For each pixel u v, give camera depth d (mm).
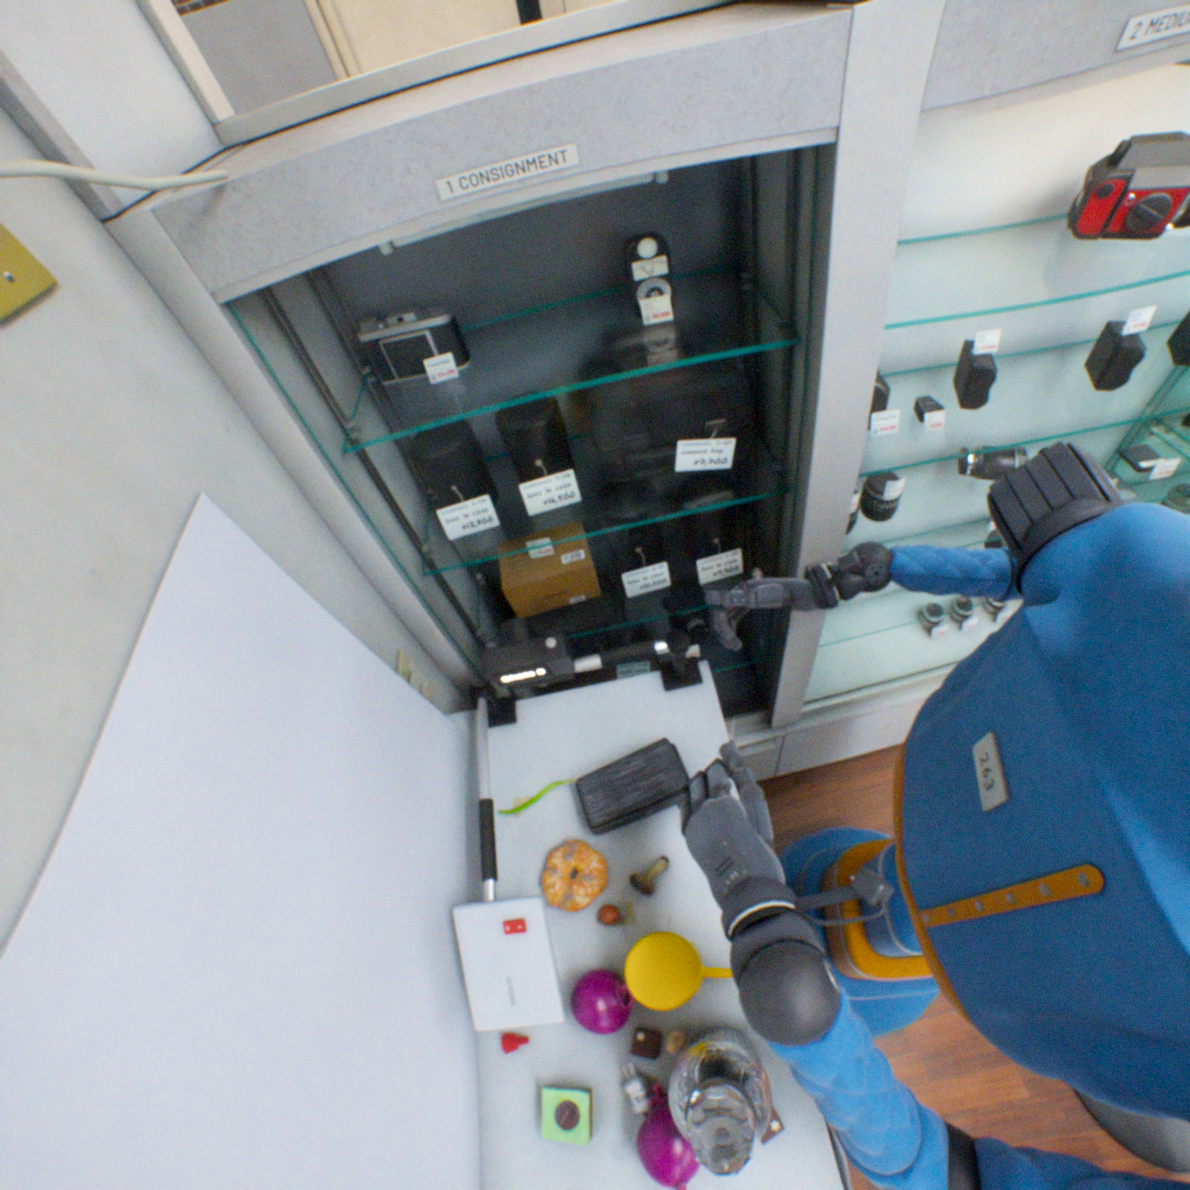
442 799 750
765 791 1769
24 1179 225
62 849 271
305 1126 361
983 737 471
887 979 901
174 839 340
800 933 377
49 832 271
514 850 760
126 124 416
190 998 313
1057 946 364
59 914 262
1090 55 386
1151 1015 287
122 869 299
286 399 554
